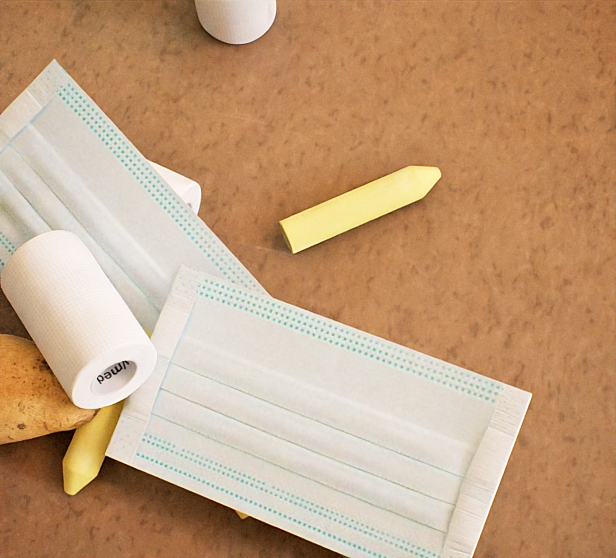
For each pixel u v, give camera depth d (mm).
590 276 631
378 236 642
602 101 664
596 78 669
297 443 560
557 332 621
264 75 677
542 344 619
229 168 659
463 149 658
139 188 605
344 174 655
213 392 572
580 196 646
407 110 667
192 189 619
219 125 668
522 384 612
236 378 571
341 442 556
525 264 634
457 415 550
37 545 594
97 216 608
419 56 678
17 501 602
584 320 623
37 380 567
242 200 652
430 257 637
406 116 666
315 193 652
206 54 683
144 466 574
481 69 674
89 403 559
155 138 667
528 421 606
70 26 693
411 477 547
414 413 554
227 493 565
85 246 587
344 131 664
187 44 686
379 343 563
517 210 645
